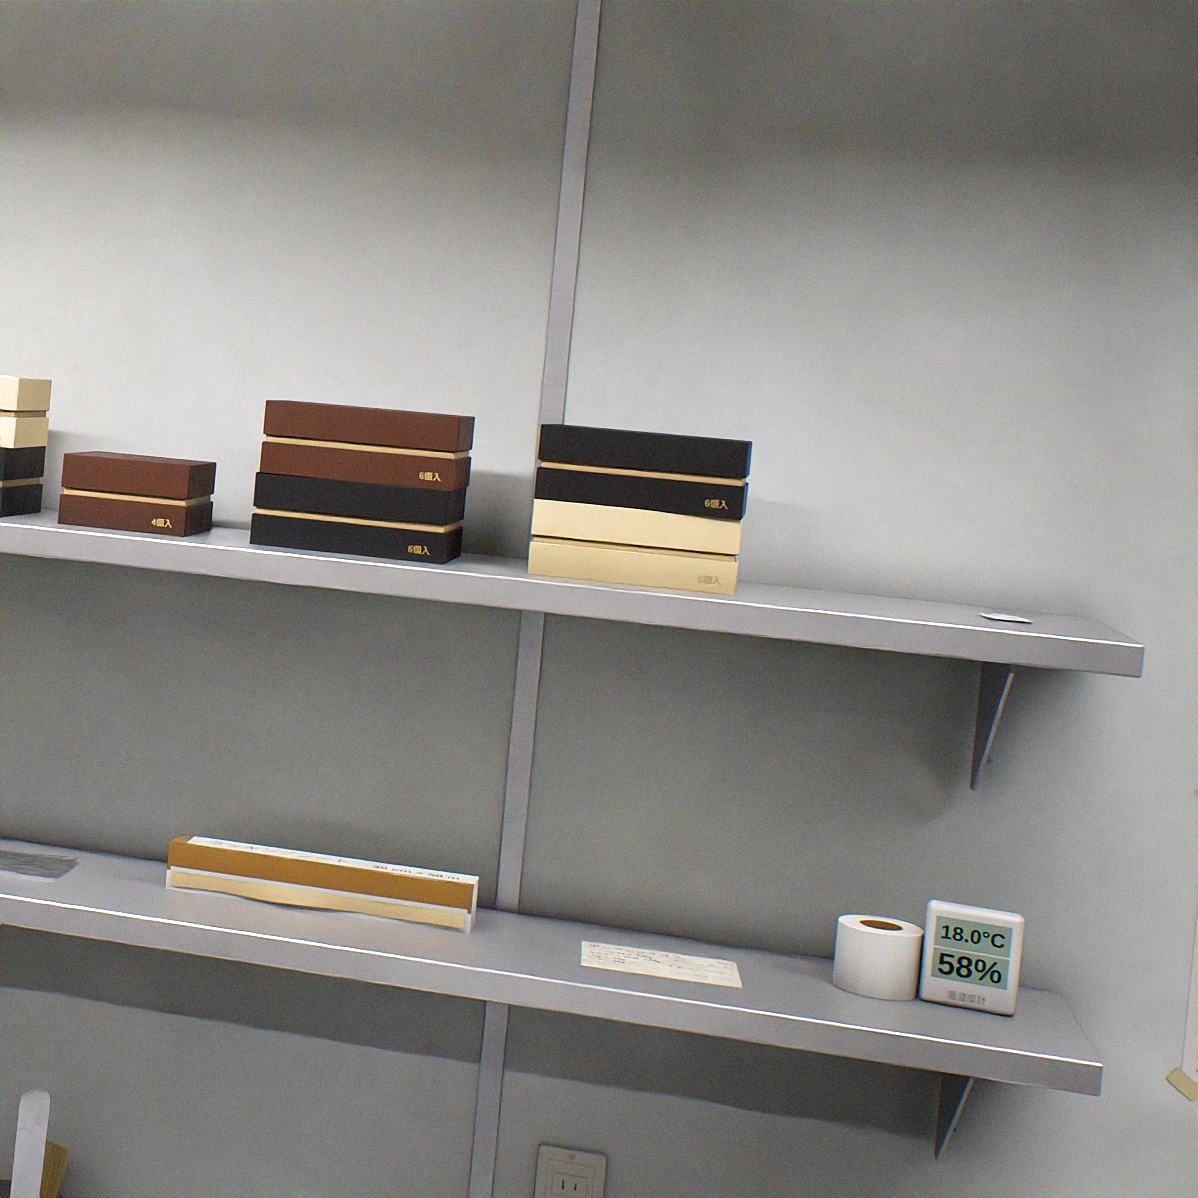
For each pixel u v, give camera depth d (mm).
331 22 2396
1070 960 2203
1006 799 2218
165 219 2446
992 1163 2223
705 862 2296
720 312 2290
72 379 2476
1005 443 2217
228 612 2429
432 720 2370
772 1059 2279
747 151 2282
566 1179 2327
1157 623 2181
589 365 2325
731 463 2089
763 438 2279
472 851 2360
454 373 2363
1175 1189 2178
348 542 2189
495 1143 2352
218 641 2432
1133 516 2186
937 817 2235
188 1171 2444
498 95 2349
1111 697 2192
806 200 2267
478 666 2357
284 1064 2415
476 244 2356
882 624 2001
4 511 2294
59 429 2480
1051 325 2205
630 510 2117
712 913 2294
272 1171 2419
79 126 2472
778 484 2275
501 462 2350
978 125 2223
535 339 2340
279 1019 2416
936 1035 1999
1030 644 1968
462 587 2101
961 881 2230
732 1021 2037
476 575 2098
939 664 2234
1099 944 2196
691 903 2300
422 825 2374
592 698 2326
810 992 2112
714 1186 2295
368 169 2386
